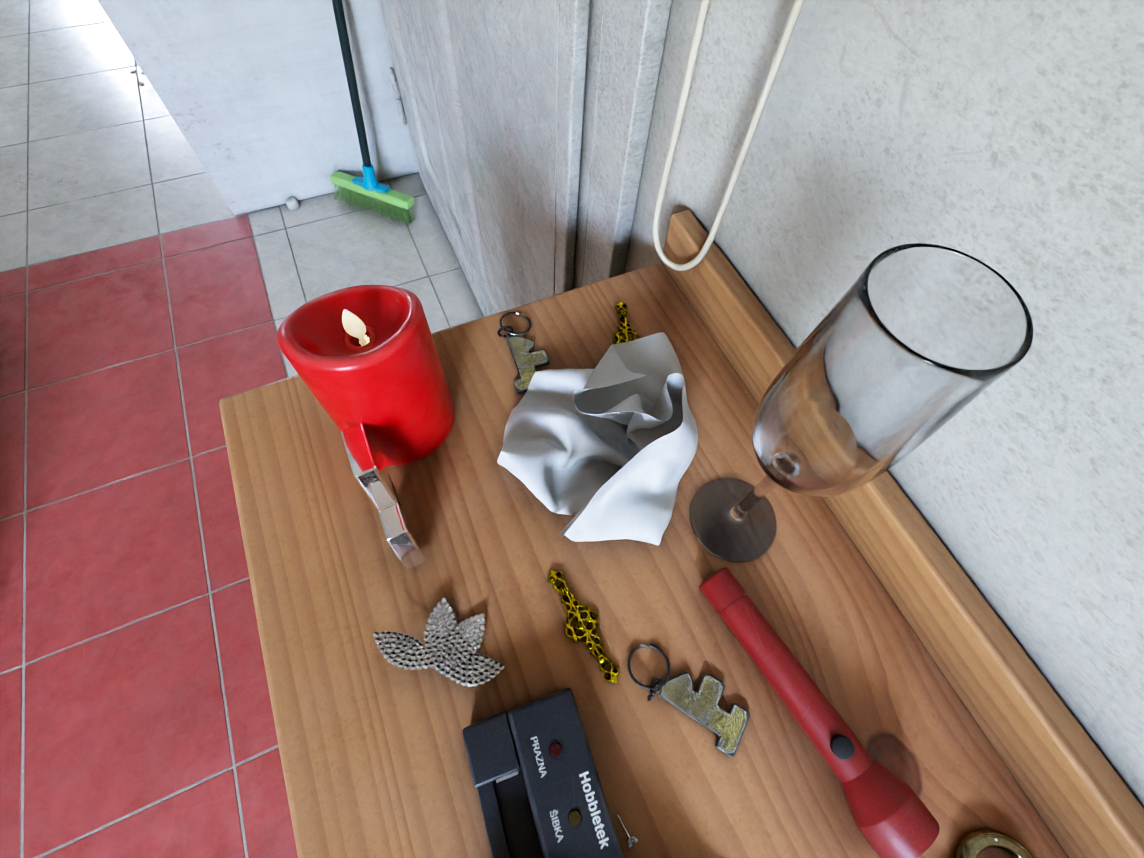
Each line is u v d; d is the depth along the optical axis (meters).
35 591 1.070
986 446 0.262
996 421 0.253
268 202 1.580
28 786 0.925
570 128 0.499
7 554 1.100
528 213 0.718
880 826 0.257
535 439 0.363
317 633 0.310
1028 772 0.283
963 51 0.212
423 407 0.321
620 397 0.377
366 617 0.315
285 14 1.235
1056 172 0.198
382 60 1.396
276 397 0.380
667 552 0.343
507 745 0.270
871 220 0.277
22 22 1.968
